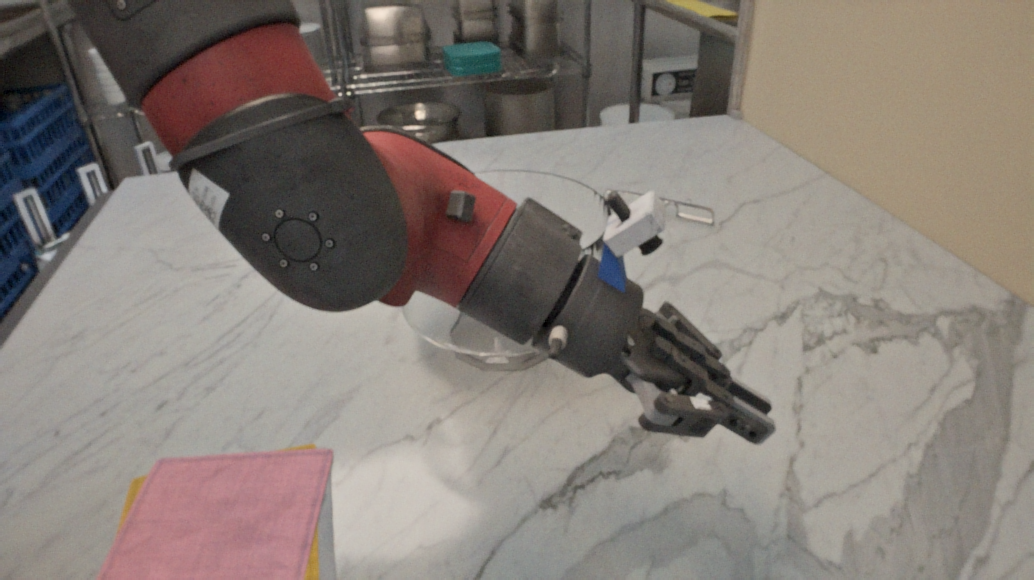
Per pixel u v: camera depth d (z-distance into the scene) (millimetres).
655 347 438
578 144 1353
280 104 274
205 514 581
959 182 907
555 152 1319
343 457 643
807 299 850
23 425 690
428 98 2971
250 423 687
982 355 740
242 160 276
